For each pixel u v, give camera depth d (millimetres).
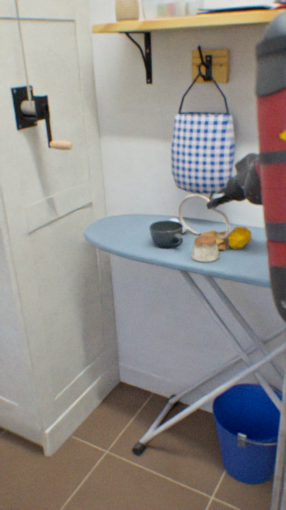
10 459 1834
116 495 1667
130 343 2121
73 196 1682
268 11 1144
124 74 1619
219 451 1827
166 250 1436
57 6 1449
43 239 1590
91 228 1638
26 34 1367
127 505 1628
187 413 1663
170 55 1512
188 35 1459
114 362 2158
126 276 1976
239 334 1804
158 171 1702
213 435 1902
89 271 1865
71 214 1700
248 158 1241
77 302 1830
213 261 1349
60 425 1852
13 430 1952
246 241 1388
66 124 1591
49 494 1682
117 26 1352
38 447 1883
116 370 2179
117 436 1919
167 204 1737
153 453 1831
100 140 1774
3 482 1737
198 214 1688
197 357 1955
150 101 1610
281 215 729
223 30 1402
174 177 1557
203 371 1969
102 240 1532
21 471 1779
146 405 2077
